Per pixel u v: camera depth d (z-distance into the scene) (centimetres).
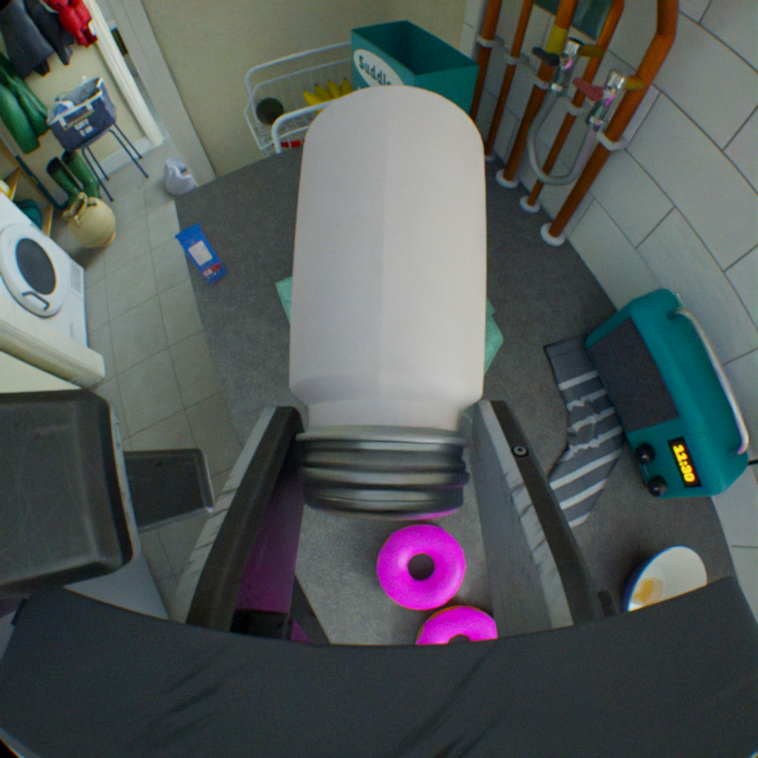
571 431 46.6
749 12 11.5
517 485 6.2
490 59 48.3
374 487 6.5
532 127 40.5
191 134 72.6
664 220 36.9
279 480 7.1
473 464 9.4
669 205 35.1
